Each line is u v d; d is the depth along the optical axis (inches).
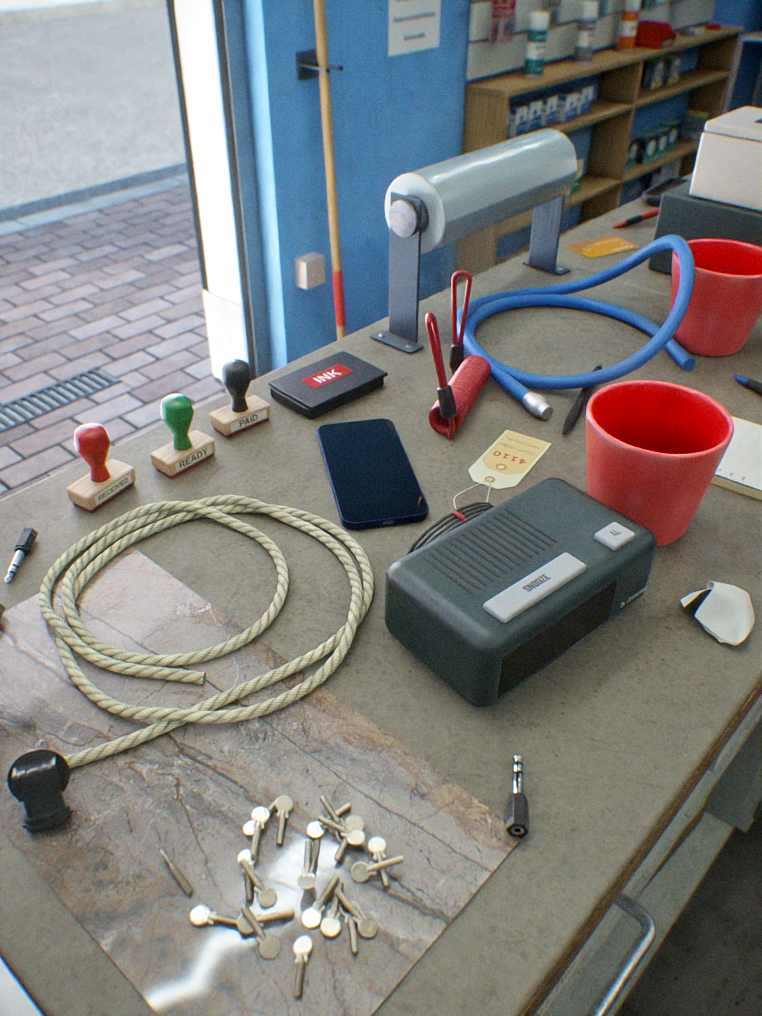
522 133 105.53
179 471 28.98
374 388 33.66
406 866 17.79
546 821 18.69
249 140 83.22
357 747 20.17
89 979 16.03
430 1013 15.57
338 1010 15.56
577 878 17.65
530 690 21.64
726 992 50.26
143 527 26.86
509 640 19.75
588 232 48.25
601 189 121.46
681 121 144.30
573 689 21.67
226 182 89.17
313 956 16.33
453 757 20.02
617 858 18.00
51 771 18.07
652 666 22.29
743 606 23.18
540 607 20.40
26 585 24.70
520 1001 15.75
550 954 16.42
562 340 37.40
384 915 16.96
